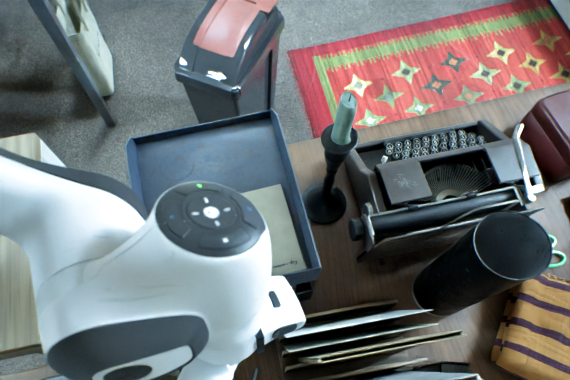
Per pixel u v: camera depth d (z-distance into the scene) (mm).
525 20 1754
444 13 1789
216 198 211
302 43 1762
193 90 1226
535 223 431
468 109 721
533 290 572
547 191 663
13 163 217
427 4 1810
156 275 197
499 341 576
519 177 562
